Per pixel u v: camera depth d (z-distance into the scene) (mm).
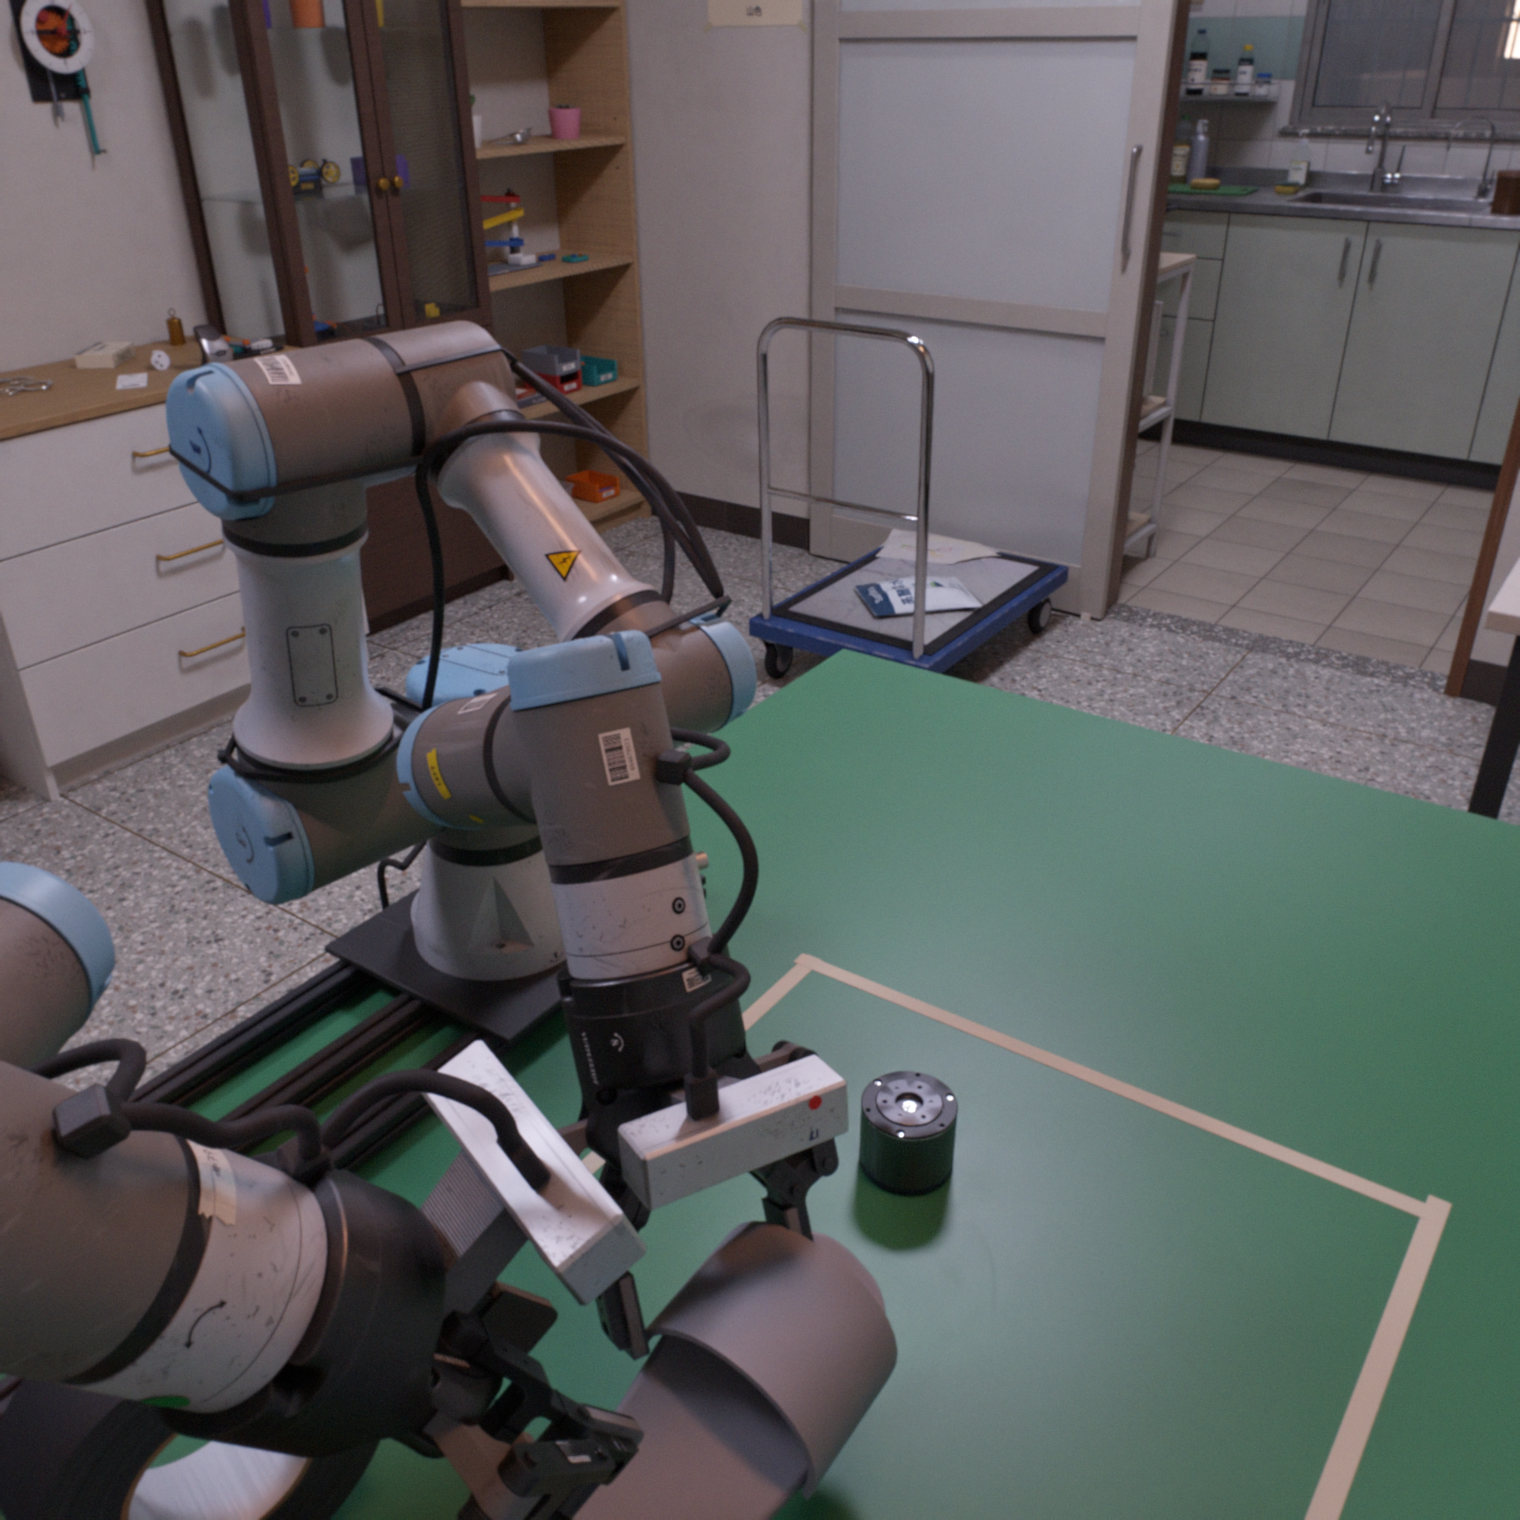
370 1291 362
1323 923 1013
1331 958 975
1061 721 1312
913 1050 894
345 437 676
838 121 3416
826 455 3828
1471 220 4157
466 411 713
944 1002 937
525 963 922
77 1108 297
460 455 709
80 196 2926
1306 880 1064
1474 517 4247
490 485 711
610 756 544
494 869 903
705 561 715
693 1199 782
